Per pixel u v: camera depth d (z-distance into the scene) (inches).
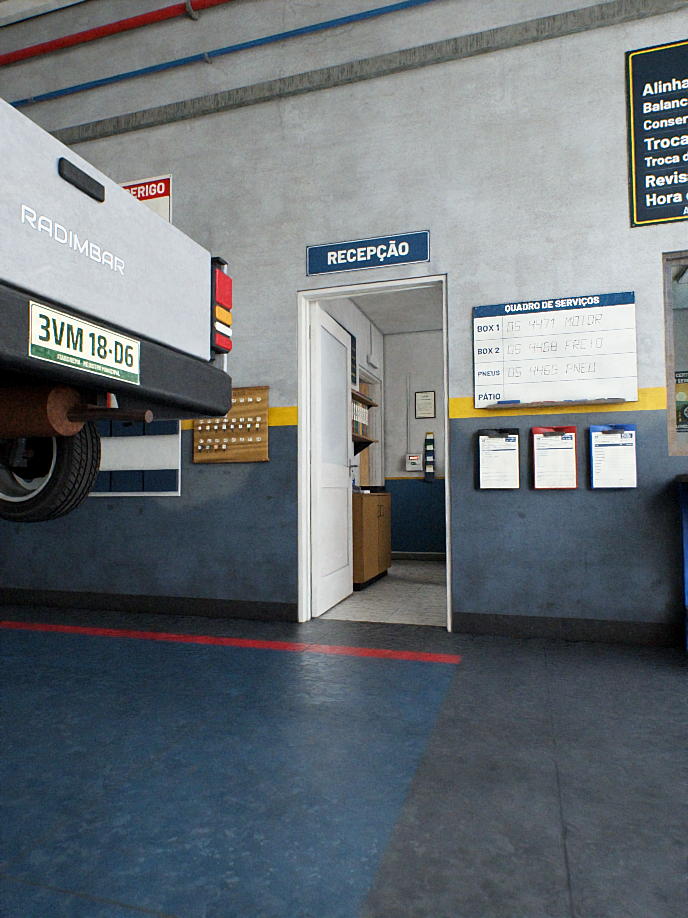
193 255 83.62
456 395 133.99
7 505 95.15
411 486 267.72
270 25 152.16
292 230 147.88
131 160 163.32
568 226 128.32
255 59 153.05
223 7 156.57
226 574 149.33
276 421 146.99
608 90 127.04
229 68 155.25
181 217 157.73
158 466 156.06
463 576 131.85
